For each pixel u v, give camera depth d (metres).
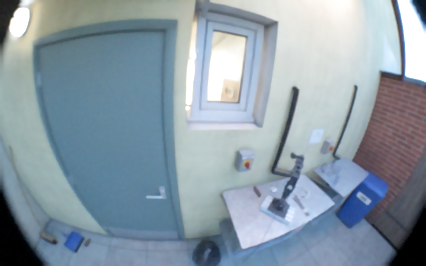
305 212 0.693
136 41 0.519
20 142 0.401
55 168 0.582
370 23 0.787
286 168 1.099
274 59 0.712
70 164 0.616
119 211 0.862
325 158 1.278
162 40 0.550
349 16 0.702
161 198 0.890
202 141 0.787
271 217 0.692
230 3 0.546
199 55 0.718
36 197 0.572
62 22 0.338
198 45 0.696
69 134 0.558
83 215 0.798
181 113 0.698
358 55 0.882
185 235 1.189
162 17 0.506
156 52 0.563
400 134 0.870
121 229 0.965
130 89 0.591
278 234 0.572
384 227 0.719
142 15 0.478
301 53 0.732
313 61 0.774
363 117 1.308
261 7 0.581
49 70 0.399
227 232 1.027
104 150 0.658
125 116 0.629
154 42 0.544
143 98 0.624
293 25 0.653
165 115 0.670
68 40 0.394
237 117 0.915
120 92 0.582
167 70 0.594
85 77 0.498
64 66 0.433
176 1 0.491
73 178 0.654
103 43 0.472
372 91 1.193
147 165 0.762
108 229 0.938
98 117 0.588
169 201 0.919
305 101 0.875
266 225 0.639
